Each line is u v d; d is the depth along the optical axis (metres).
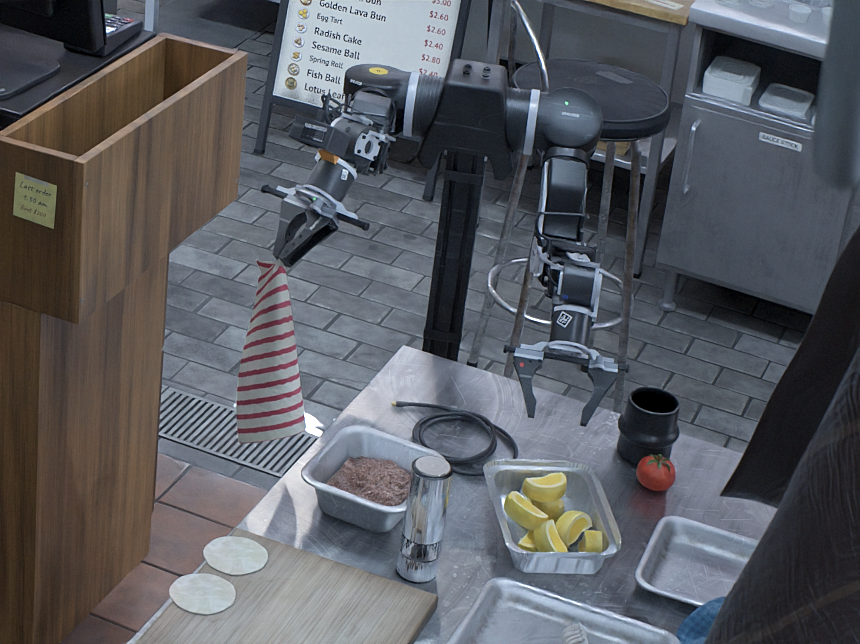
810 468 1.206
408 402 2.865
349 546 2.568
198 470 4.225
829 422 1.191
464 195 3.009
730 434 4.384
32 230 3.038
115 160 3.014
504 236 4.387
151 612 3.797
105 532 3.739
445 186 3.011
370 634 2.370
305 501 2.657
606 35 5.968
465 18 5.208
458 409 2.854
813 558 1.203
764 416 1.296
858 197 4.392
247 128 5.808
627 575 2.516
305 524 2.610
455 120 2.924
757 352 4.717
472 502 2.659
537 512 2.550
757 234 4.592
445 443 2.787
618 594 2.480
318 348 4.686
